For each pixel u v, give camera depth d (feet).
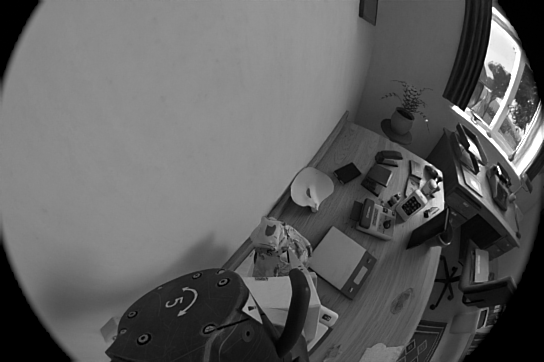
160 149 0.399
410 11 1.602
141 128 0.324
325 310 0.850
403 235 1.297
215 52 0.392
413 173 1.769
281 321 0.228
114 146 0.273
